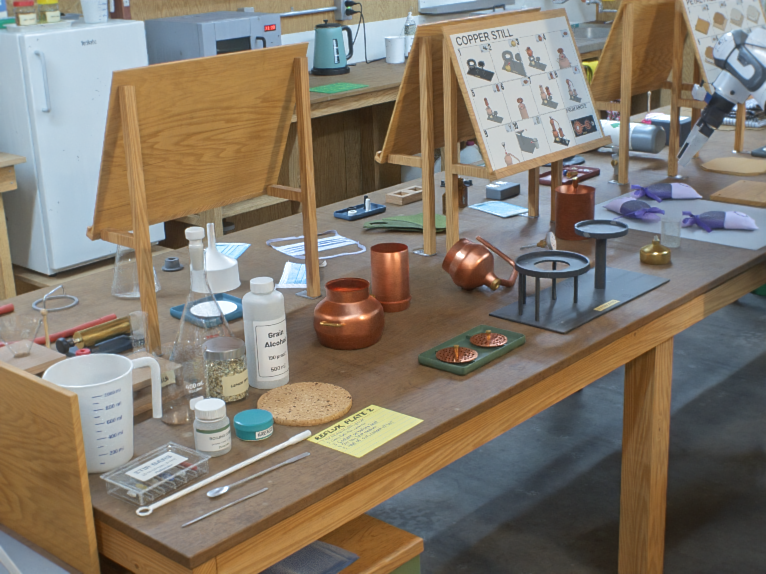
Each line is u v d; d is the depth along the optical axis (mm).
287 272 2428
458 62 2377
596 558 2995
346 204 3053
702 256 2500
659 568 2473
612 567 2953
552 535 3112
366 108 5726
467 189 3162
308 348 2066
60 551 1570
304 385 1881
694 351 4322
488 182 3232
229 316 2212
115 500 1556
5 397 1563
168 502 1544
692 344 4390
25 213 4047
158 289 2423
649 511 2386
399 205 3022
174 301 2344
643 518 2400
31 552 1552
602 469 3459
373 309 2049
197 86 2040
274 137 2272
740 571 2913
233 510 1518
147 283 2007
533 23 2577
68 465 1491
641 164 3376
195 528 1477
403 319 2192
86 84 3962
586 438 3661
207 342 1853
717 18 3153
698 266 2435
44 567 1515
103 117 4037
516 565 2978
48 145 3898
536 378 1920
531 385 1912
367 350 2046
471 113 2376
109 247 4159
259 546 1514
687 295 2273
